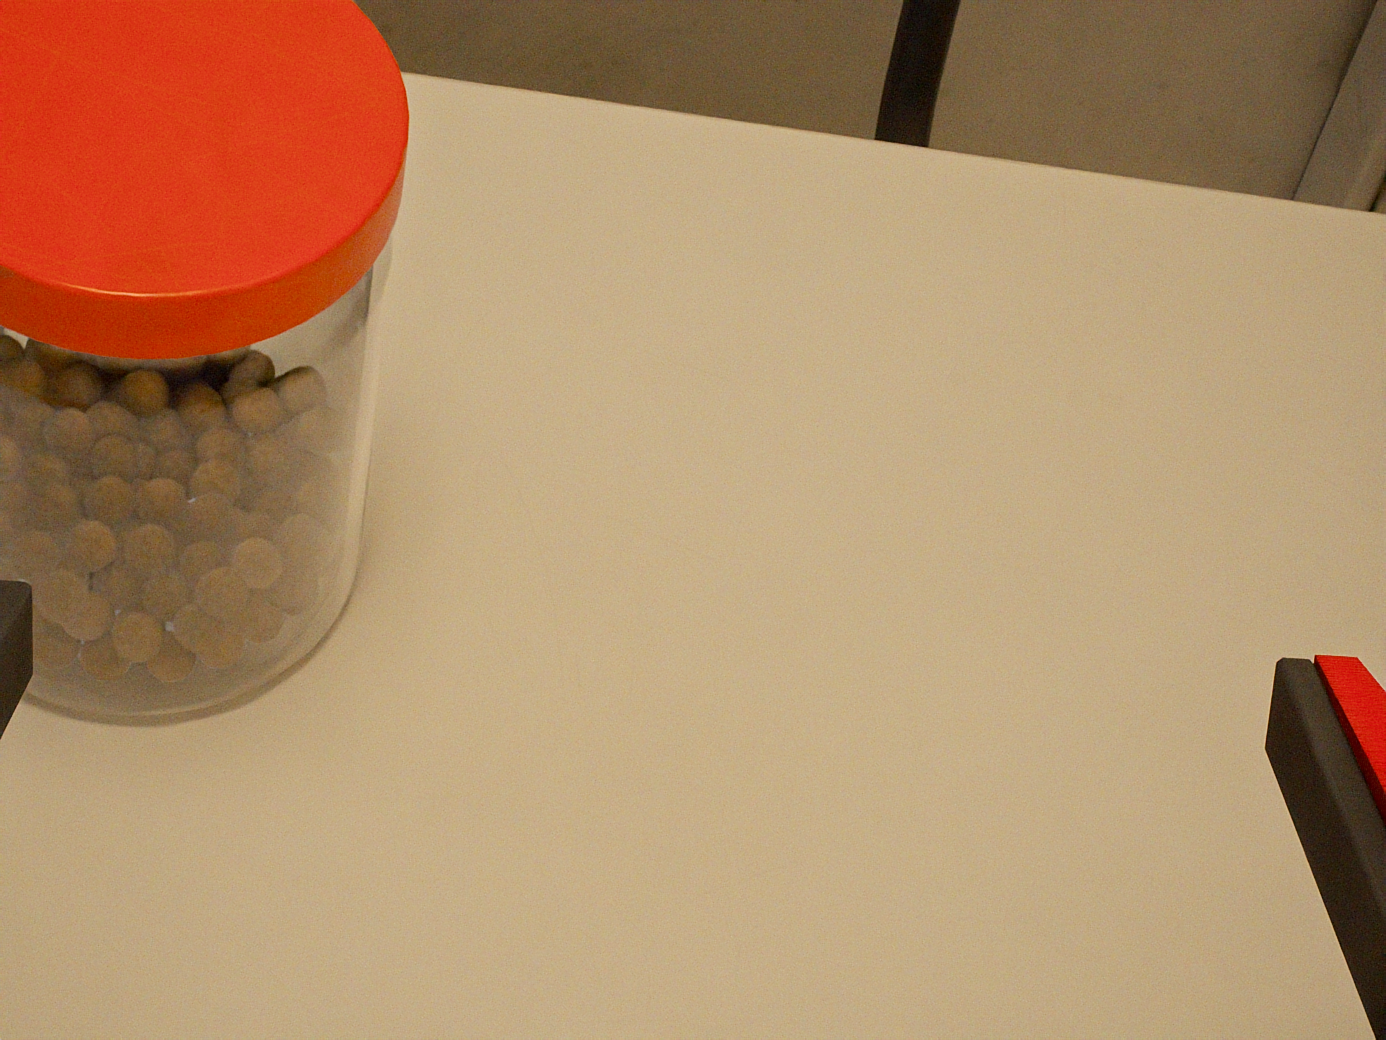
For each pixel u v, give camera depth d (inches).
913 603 23.82
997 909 22.32
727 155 26.34
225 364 23.10
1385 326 26.17
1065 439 24.98
